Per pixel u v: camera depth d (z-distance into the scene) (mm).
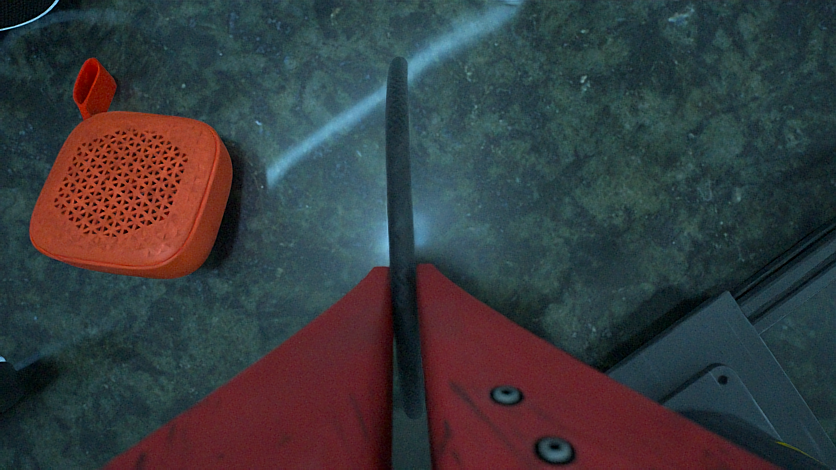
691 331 236
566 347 264
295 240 266
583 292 263
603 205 262
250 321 267
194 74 265
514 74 262
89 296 269
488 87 262
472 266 264
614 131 261
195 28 265
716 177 260
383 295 81
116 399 270
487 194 263
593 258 262
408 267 90
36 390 271
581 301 263
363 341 62
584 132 261
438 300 76
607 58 260
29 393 271
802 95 258
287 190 265
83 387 270
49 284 269
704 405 231
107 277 269
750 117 259
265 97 265
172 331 268
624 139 261
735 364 236
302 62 264
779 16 258
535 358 54
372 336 64
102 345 269
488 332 62
